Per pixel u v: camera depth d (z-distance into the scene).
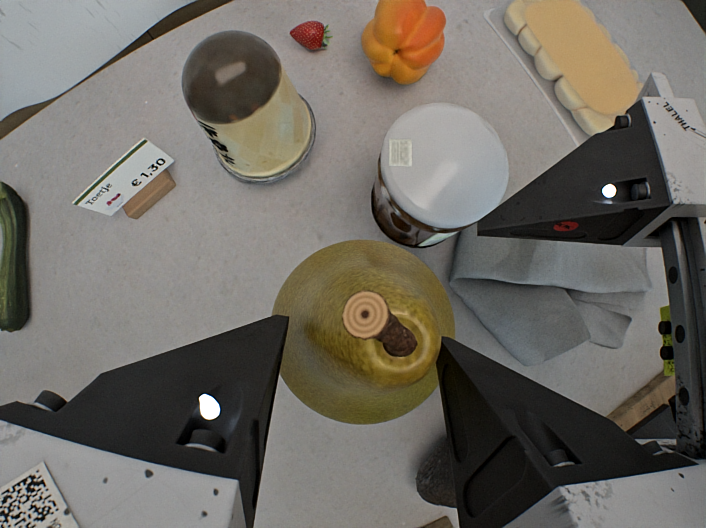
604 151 0.098
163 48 0.341
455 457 0.078
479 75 0.345
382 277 0.080
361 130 0.335
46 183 0.323
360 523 0.297
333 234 0.324
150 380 0.055
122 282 0.315
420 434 0.308
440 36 0.288
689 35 0.366
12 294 0.282
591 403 0.314
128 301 0.313
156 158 0.286
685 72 0.358
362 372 0.066
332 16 0.348
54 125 0.330
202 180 0.327
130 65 0.338
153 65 0.339
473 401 0.076
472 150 0.206
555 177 0.107
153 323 0.312
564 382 0.315
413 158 0.204
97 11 0.279
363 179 0.330
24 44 0.254
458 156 0.205
